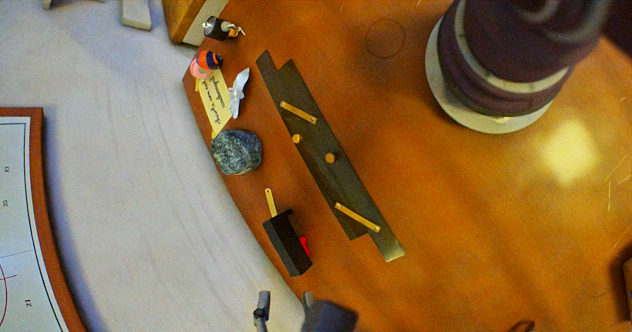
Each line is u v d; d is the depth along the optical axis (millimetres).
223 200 461
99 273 172
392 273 343
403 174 335
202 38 671
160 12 623
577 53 88
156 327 193
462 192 305
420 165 326
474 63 159
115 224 238
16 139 116
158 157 383
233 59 457
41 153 155
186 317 241
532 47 95
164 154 399
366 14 348
